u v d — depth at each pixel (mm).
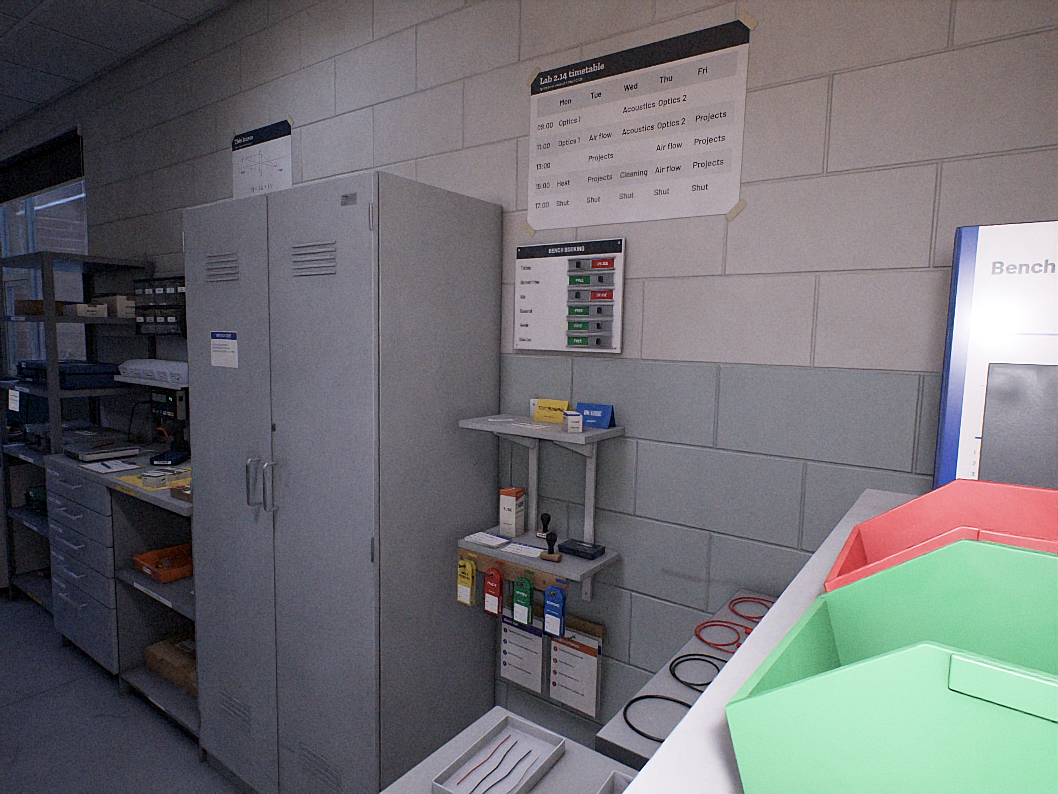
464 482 1754
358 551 1540
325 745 1680
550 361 1744
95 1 2551
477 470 1796
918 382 1234
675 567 1566
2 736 2245
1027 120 1110
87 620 2601
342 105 2184
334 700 1641
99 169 3388
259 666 1851
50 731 2278
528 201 1749
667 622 1589
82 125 3478
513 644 1813
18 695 2494
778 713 163
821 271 1323
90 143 3433
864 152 1261
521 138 1750
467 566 1639
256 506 1800
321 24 2221
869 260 1269
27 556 3463
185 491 2100
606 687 1710
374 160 2108
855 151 1270
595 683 1651
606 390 1646
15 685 2562
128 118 3146
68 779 2040
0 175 4415
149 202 3076
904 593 228
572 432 1495
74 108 3526
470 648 1833
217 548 1949
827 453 1340
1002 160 1134
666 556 1578
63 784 2017
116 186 3280
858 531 335
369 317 1456
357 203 1453
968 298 440
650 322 1560
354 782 1615
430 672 1700
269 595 1785
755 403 1422
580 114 1633
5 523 3310
